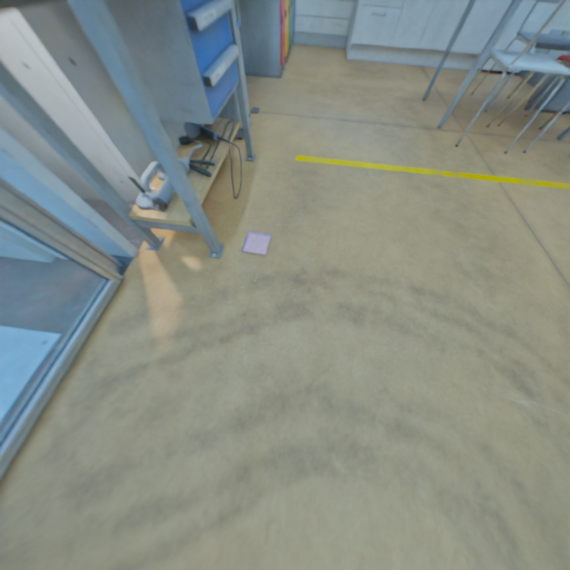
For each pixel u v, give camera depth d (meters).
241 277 0.925
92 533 0.524
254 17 1.847
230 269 0.945
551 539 0.547
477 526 0.555
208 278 0.916
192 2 0.605
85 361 0.727
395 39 2.403
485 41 2.333
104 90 0.773
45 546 0.511
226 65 0.810
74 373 0.706
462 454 0.632
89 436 0.622
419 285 0.937
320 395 0.699
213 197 1.192
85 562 0.500
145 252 0.976
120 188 1.048
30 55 0.612
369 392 0.709
